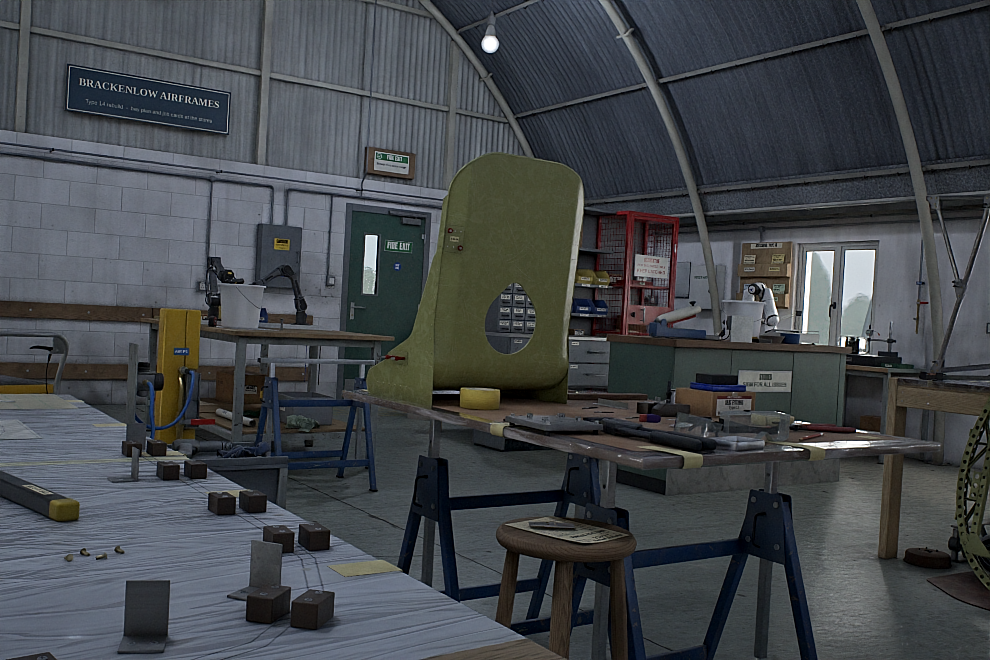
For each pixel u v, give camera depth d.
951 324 4.425
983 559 4.356
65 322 8.683
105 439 1.914
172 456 1.757
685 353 5.880
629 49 9.101
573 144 10.882
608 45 9.506
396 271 10.549
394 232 10.514
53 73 8.625
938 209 4.449
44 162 8.526
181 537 1.170
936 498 6.269
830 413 6.696
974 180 7.380
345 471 6.059
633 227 7.913
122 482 1.489
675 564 4.178
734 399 2.596
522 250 2.552
